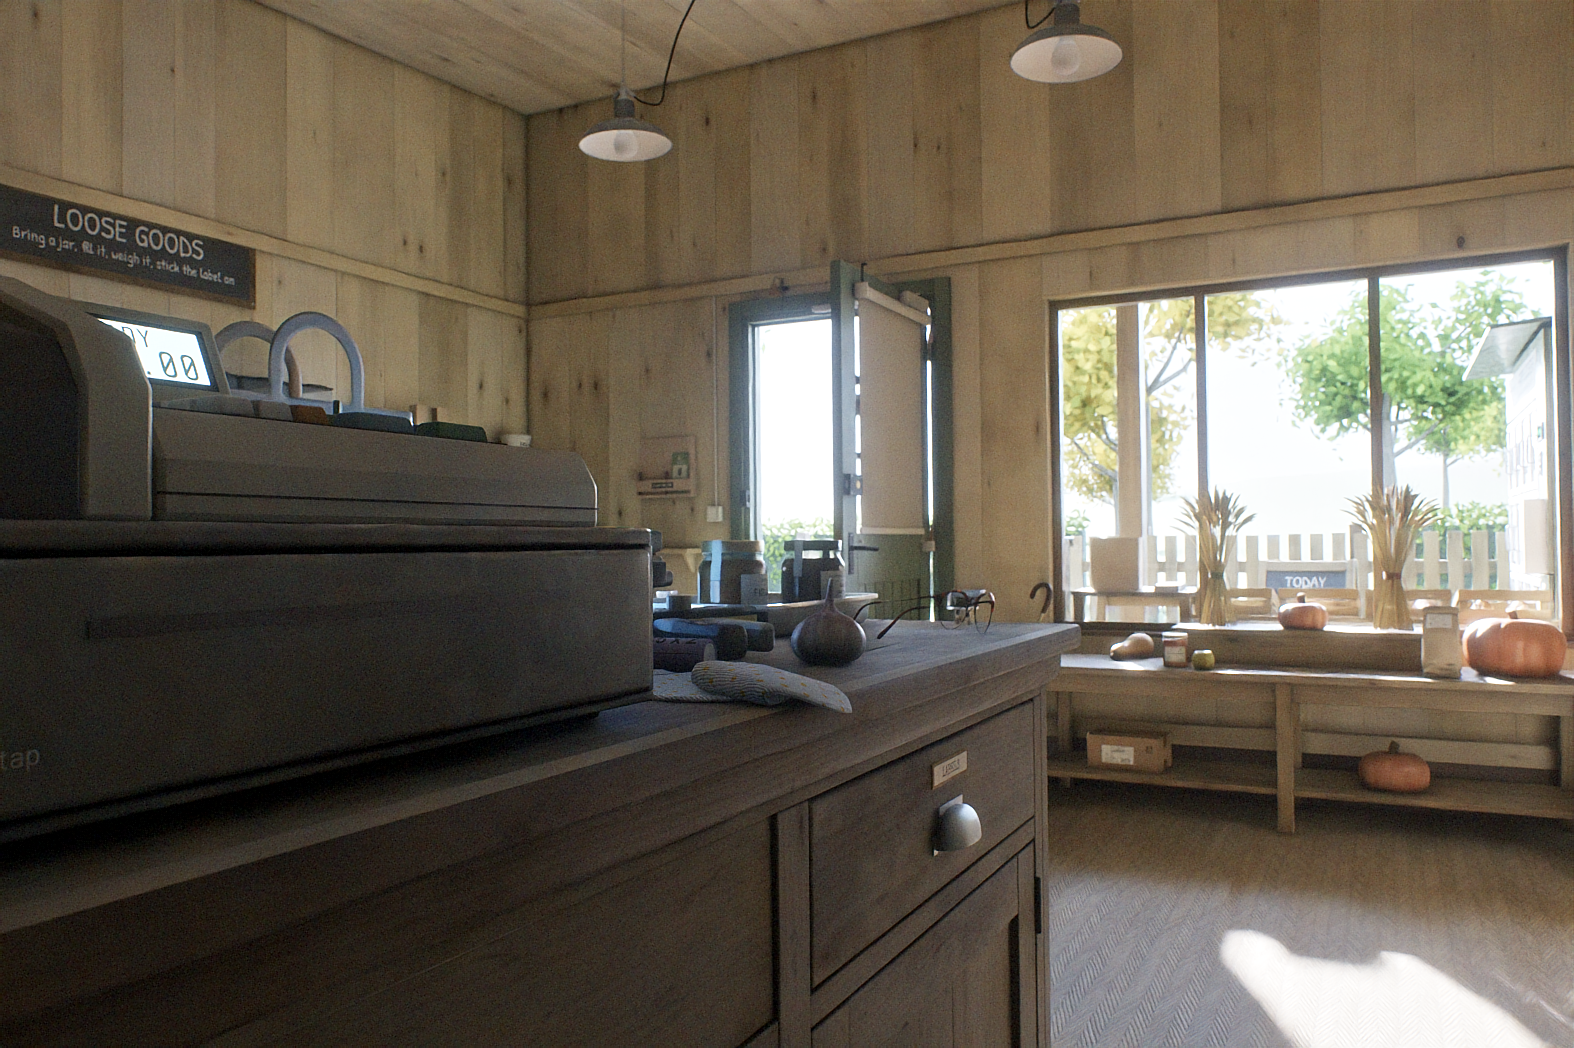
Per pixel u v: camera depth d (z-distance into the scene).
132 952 0.326
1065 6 3.659
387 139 5.361
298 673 0.431
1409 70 4.296
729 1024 0.683
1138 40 4.751
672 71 5.658
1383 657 4.074
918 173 5.189
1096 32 3.528
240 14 4.679
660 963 0.620
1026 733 1.238
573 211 6.081
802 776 0.738
